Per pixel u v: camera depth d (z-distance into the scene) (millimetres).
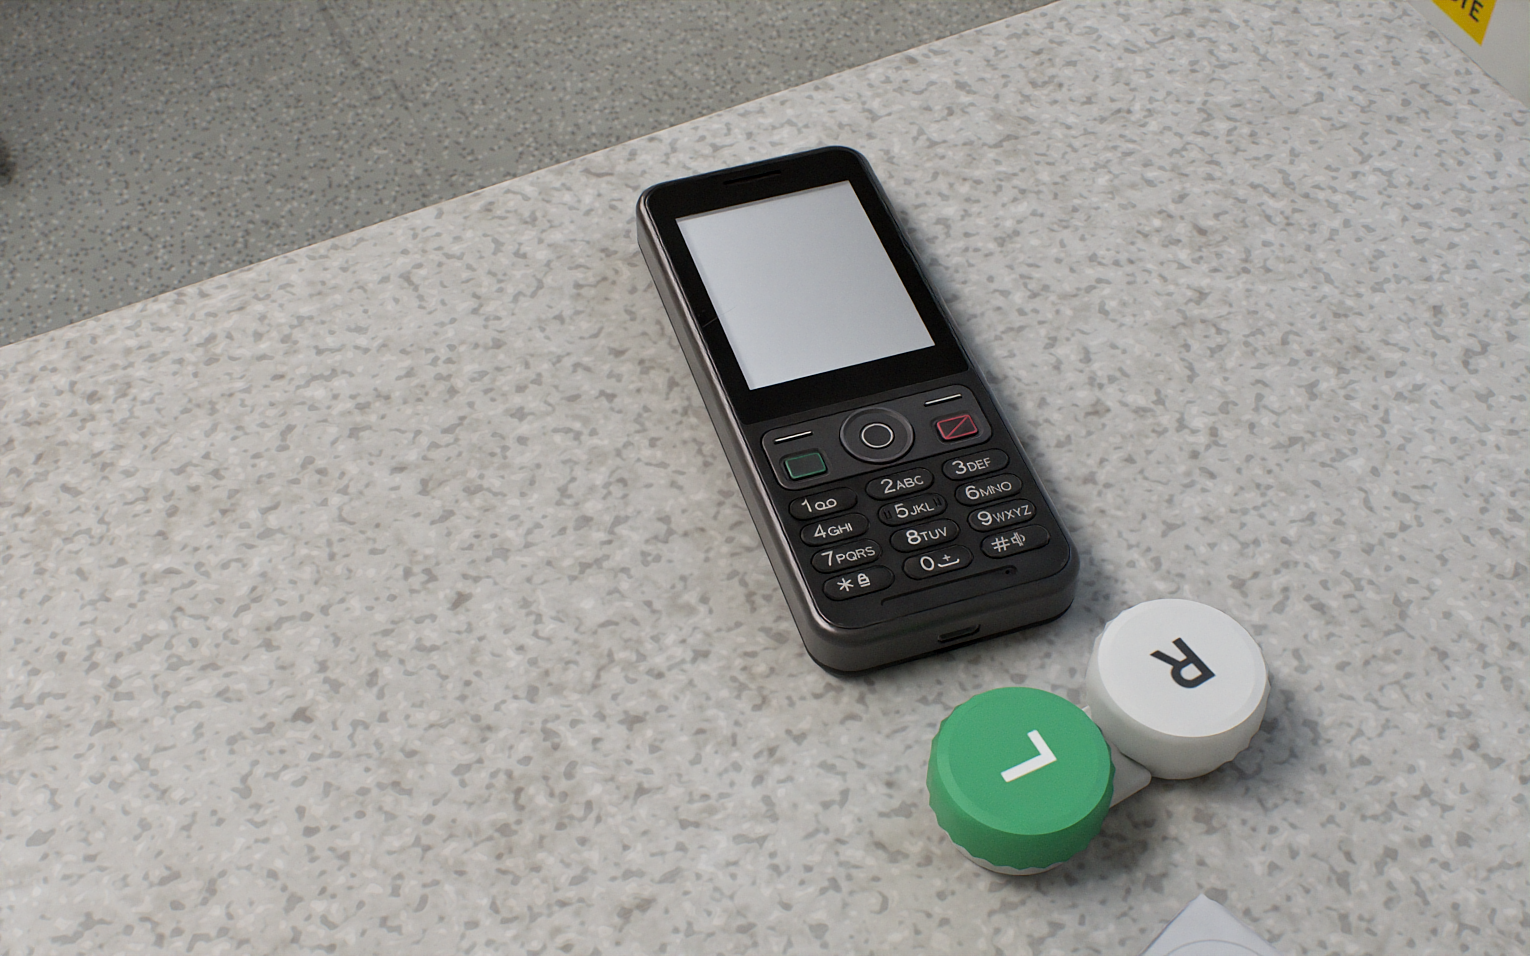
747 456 370
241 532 375
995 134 447
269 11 1919
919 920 325
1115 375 401
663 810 337
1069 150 444
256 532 375
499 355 404
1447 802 339
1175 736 328
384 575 368
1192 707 331
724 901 327
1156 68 462
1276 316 411
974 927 324
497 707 350
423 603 364
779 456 370
